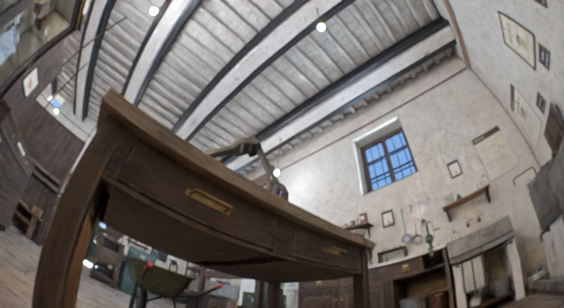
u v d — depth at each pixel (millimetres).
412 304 1556
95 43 3015
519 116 1732
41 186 1842
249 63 3568
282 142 5038
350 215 3362
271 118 4808
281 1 3071
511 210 1575
